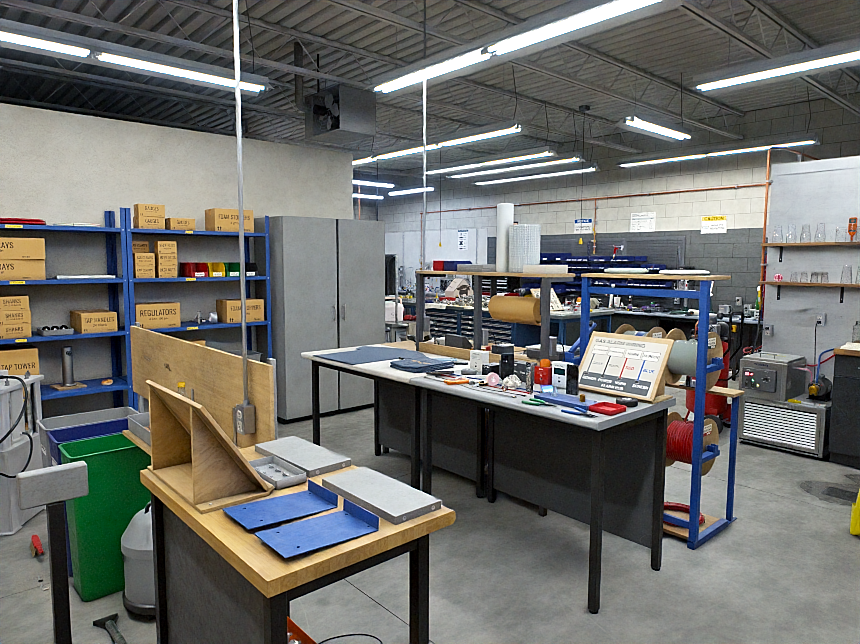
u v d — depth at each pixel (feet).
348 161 21.764
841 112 24.120
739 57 19.575
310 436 17.593
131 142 16.928
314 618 8.689
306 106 18.662
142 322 16.114
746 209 27.021
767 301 18.106
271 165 19.789
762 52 15.782
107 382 15.870
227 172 18.825
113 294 16.783
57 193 15.832
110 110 26.968
